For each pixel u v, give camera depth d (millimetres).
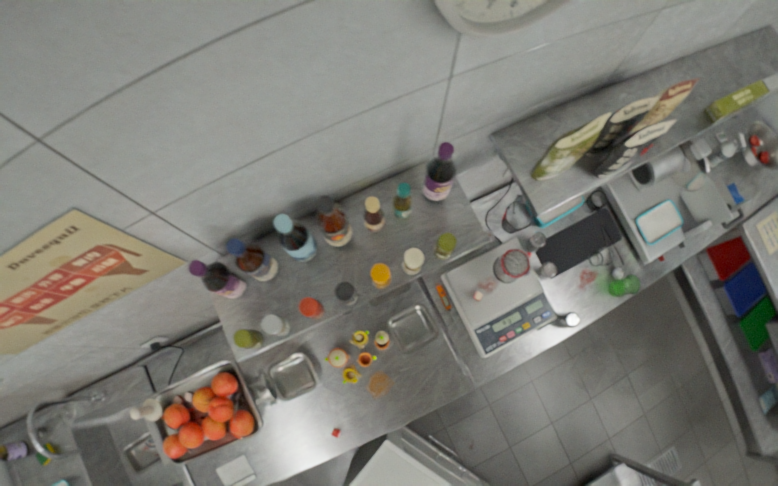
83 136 454
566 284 1760
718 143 1926
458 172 1336
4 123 360
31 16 281
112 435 1871
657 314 2571
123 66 398
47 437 1601
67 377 1356
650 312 2574
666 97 945
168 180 643
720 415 2410
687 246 1799
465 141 1110
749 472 2307
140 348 1490
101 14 326
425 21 578
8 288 634
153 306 1142
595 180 1107
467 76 787
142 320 1204
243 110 583
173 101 492
